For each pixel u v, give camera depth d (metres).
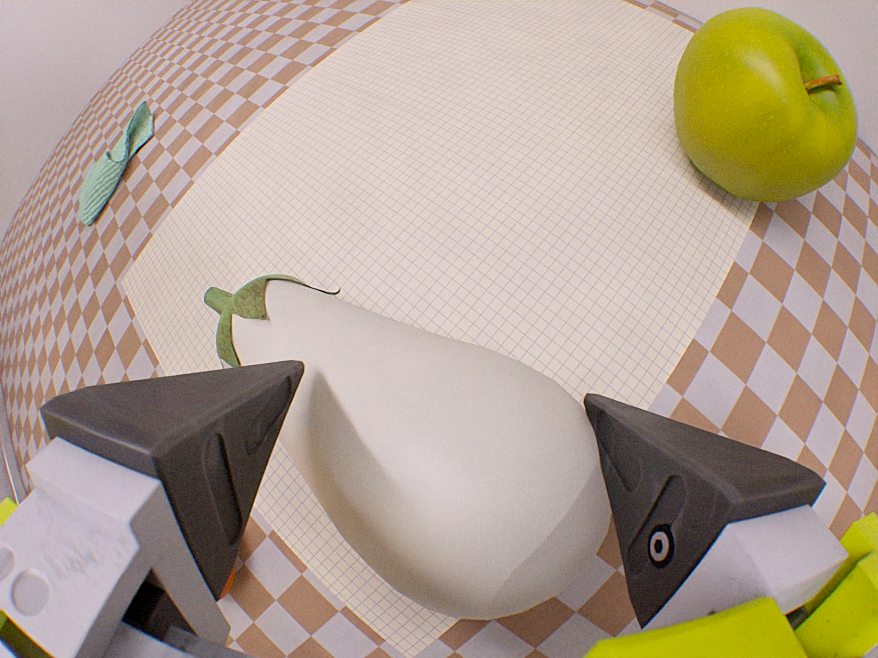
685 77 0.120
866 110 0.127
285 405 0.083
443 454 0.077
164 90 0.285
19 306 0.259
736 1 0.155
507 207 0.175
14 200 0.332
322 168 0.201
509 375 0.093
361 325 0.114
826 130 0.080
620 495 0.071
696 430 0.069
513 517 0.071
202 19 0.334
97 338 0.207
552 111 0.187
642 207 0.165
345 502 0.084
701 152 0.133
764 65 0.081
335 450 0.089
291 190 0.201
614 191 0.169
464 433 0.079
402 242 0.179
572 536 0.073
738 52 0.087
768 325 0.140
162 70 0.307
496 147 0.186
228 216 0.206
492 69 0.203
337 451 0.088
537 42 0.206
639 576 0.056
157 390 0.053
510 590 0.068
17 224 0.327
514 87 0.196
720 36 0.092
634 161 0.172
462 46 0.214
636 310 0.153
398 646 0.131
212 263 0.198
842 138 0.080
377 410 0.087
